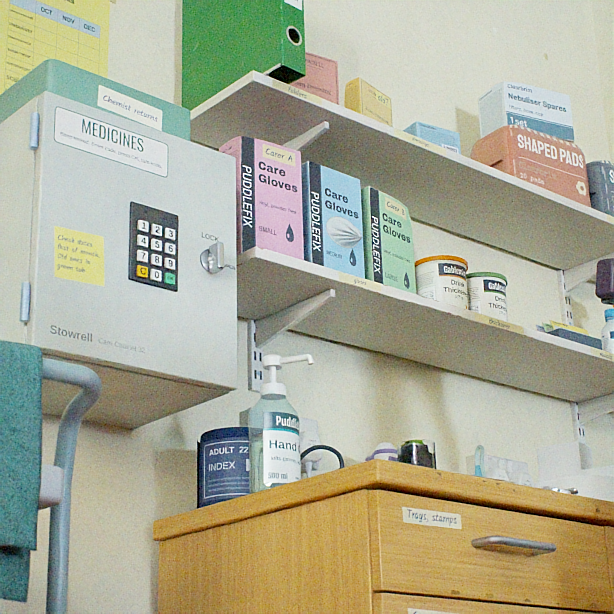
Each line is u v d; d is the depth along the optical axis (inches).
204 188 72.01
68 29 82.16
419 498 63.41
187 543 72.43
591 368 96.87
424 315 84.80
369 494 62.01
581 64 122.51
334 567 62.75
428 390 94.96
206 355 68.65
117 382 67.60
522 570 66.91
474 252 103.32
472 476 65.54
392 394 92.30
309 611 63.46
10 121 69.01
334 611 62.10
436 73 106.86
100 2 84.61
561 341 91.88
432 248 99.98
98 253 65.87
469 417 97.12
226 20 83.90
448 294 87.59
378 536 60.94
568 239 103.50
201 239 70.77
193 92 84.82
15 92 72.16
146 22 86.91
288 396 85.65
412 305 82.95
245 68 81.14
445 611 62.35
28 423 48.08
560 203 96.94
